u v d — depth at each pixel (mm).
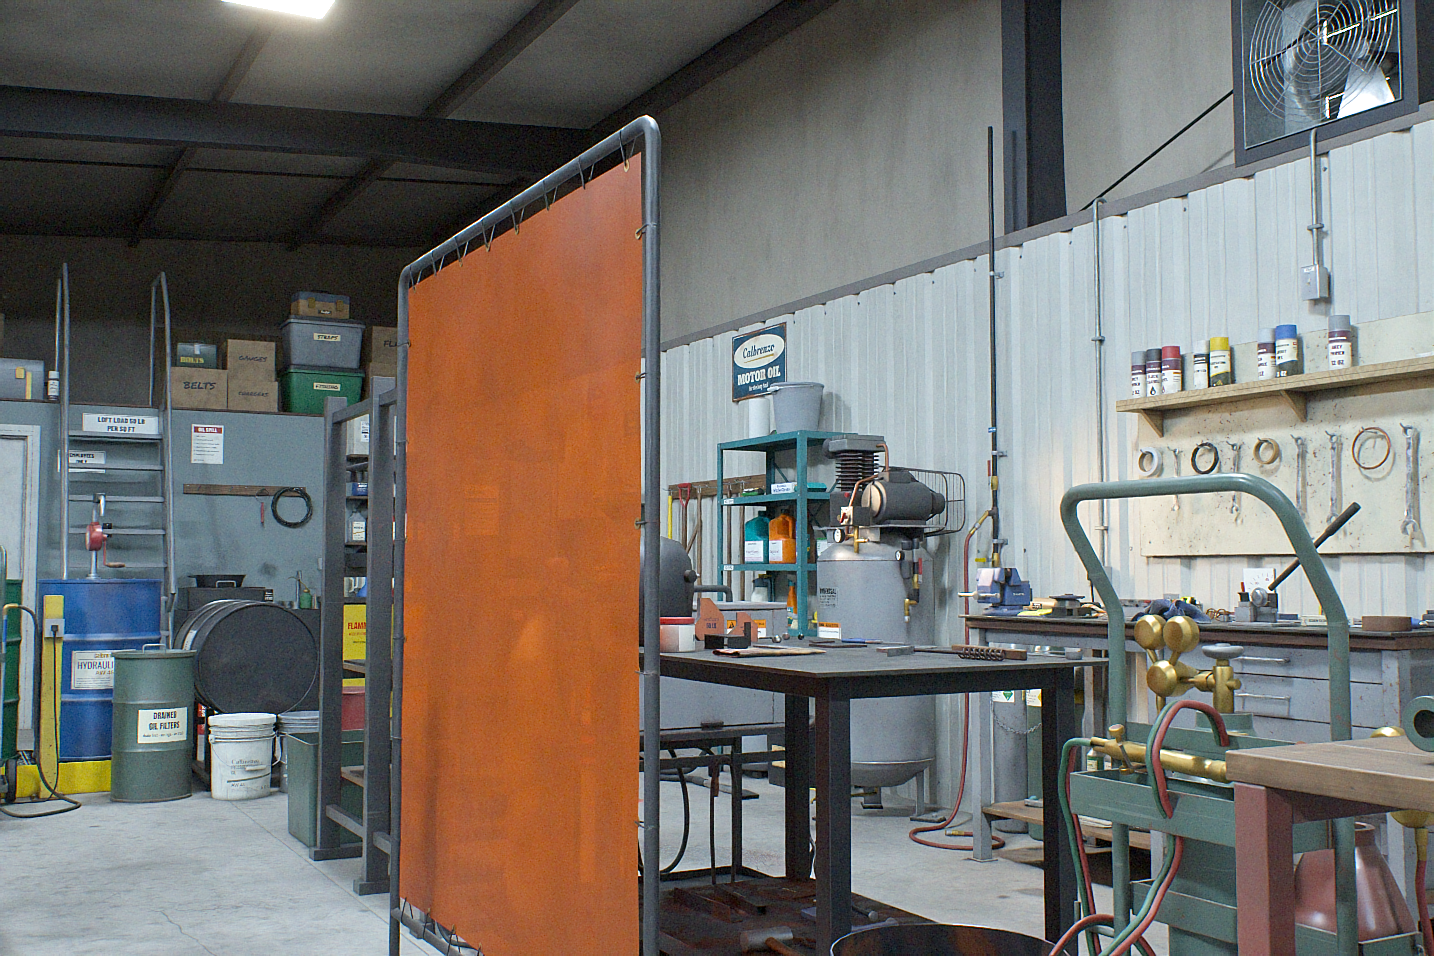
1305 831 1837
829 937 2636
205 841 5612
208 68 8856
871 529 6091
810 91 8184
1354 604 4607
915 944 2590
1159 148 5533
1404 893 3725
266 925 4279
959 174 6968
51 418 9794
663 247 9789
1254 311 5021
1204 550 5116
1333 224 4721
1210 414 5111
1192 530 5168
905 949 2586
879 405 6969
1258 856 1404
